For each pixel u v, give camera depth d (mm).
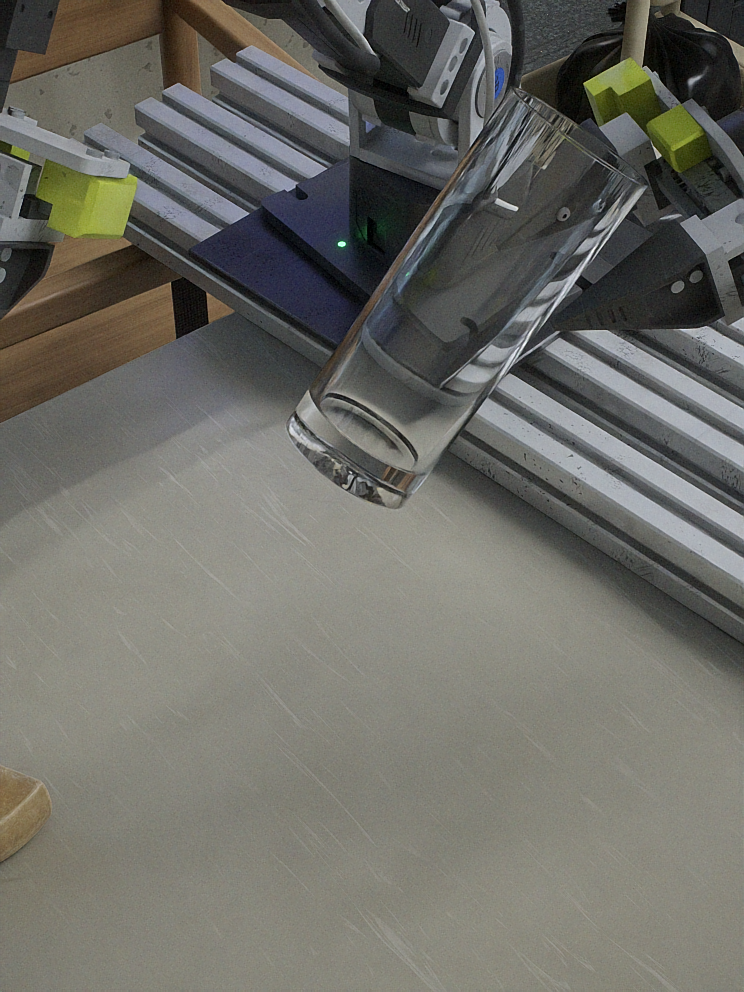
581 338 1029
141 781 859
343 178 1110
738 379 1017
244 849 832
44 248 643
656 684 902
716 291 690
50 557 961
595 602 940
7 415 1366
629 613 935
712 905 812
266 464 1012
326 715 887
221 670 907
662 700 894
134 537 972
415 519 982
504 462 989
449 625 928
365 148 1016
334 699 894
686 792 855
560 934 801
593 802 851
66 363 1408
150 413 1041
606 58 1994
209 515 983
